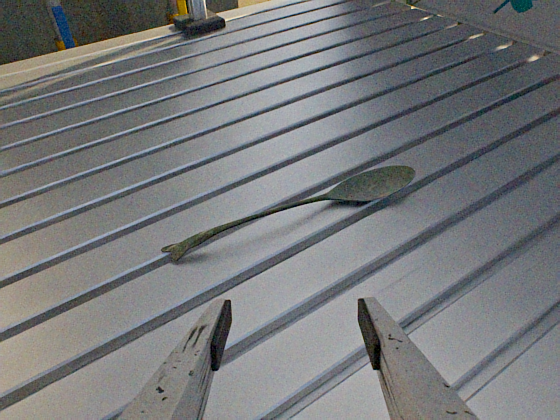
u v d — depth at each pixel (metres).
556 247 0.304
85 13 1.117
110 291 0.288
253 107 0.467
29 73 0.551
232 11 0.704
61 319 0.273
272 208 0.351
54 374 0.252
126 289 0.289
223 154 0.409
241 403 0.230
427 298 0.276
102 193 0.366
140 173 0.385
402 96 0.474
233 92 0.494
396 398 0.109
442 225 0.333
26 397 0.237
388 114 0.447
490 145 0.407
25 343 0.261
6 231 0.335
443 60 0.539
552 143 0.399
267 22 0.668
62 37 0.966
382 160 0.401
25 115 0.470
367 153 0.396
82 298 0.291
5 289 0.292
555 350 0.247
